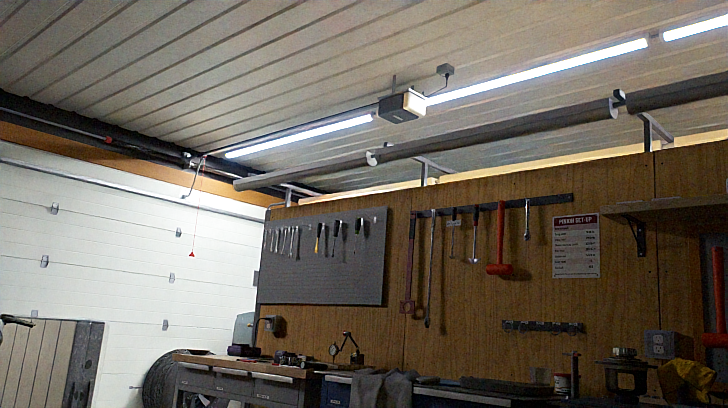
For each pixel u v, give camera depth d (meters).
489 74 4.802
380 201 3.478
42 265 5.933
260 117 6.118
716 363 2.160
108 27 4.501
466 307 2.934
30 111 6.082
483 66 4.673
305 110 5.840
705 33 4.013
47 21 4.523
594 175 2.630
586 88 4.949
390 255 3.339
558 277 2.643
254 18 4.210
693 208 2.173
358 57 4.670
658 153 2.466
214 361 3.298
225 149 6.717
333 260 3.611
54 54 5.065
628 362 1.985
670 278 2.338
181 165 7.255
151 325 6.690
